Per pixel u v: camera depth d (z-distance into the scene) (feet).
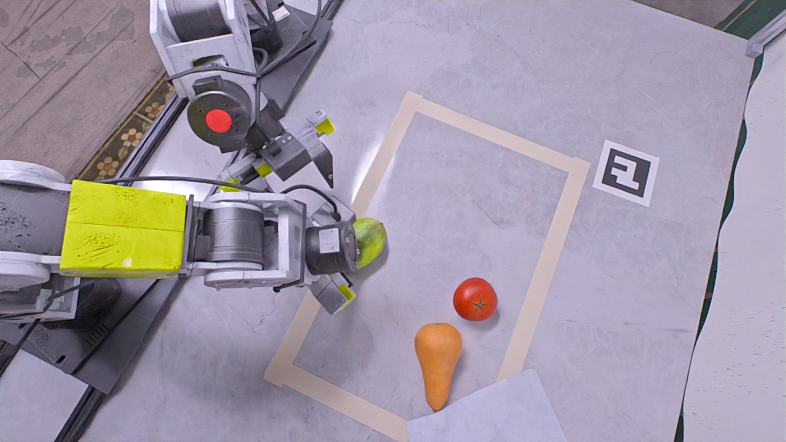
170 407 1.874
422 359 1.799
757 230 1.913
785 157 1.953
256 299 2.022
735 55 2.487
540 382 1.919
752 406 1.565
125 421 1.854
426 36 2.503
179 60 1.289
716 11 6.301
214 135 1.303
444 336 1.775
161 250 1.038
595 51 2.484
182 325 1.982
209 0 1.277
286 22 2.380
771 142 2.084
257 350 1.951
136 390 1.893
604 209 2.183
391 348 1.961
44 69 5.853
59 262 0.910
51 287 1.511
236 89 1.324
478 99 2.375
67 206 0.948
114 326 1.873
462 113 2.346
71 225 0.938
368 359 1.945
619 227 2.154
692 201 2.203
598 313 2.021
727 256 2.053
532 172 2.242
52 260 0.903
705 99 2.393
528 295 2.043
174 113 2.270
